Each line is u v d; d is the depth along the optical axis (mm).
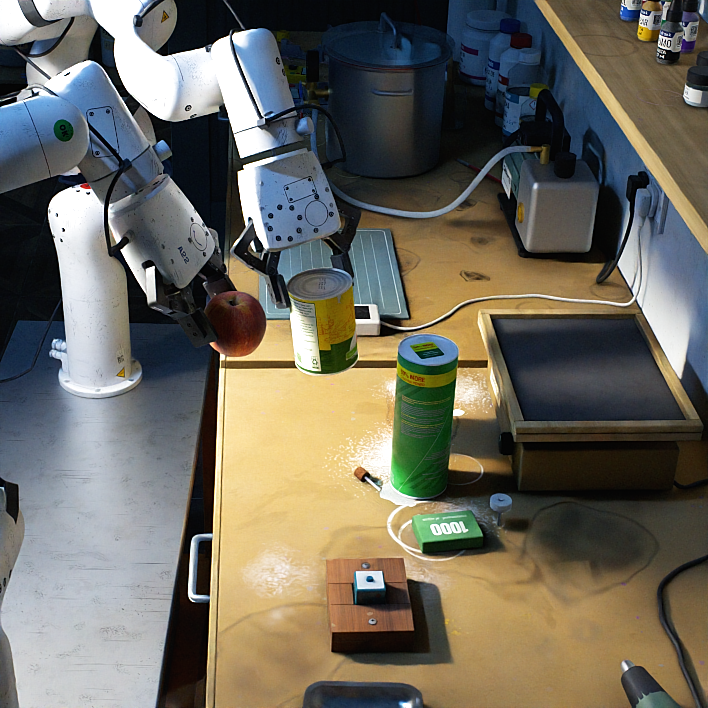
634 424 1436
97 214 1829
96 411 1924
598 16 1624
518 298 1917
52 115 1216
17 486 1250
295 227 1478
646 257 1885
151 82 1480
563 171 1944
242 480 1500
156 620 1541
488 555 1400
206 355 2076
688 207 1129
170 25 1613
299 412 1629
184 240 1372
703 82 1322
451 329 1828
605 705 1216
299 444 1568
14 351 2064
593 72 1442
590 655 1273
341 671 1241
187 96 1474
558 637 1294
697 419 1451
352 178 2284
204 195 3783
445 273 1978
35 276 3786
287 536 1415
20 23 1644
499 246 2068
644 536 1439
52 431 1874
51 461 1811
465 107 2623
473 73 2725
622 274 2007
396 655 1263
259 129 1448
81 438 1862
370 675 1238
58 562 1625
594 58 1474
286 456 1545
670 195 1178
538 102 2102
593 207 1962
